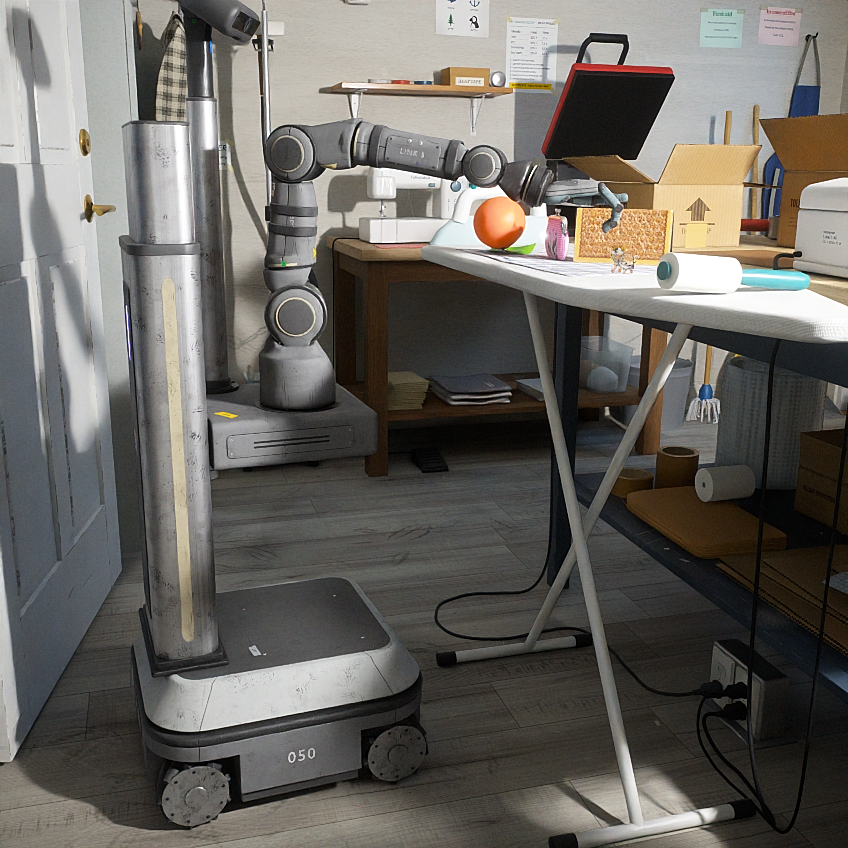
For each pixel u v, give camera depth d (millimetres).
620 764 1596
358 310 3881
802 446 2171
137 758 1770
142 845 1543
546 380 1807
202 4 1546
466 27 3724
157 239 1433
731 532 1995
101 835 1565
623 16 3891
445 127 3799
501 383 3593
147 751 1591
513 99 3848
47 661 1942
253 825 1592
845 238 1420
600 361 4132
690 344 4348
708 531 2001
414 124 3762
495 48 3778
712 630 2285
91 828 1581
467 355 4059
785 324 1089
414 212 3847
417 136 1497
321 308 1600
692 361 4372
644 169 4078
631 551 2757
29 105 1868
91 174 2303
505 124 3864
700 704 1816
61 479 2047
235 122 3576
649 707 1954
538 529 2920
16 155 1825
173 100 3011
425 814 1623
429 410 3448
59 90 2078
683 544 1990
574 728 1878
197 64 1624
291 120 3630
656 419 3672
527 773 1736
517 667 2107
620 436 3956
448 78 3620
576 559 1895
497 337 4077
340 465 3535
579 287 1338
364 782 1706
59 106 2077
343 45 3617
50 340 1983
